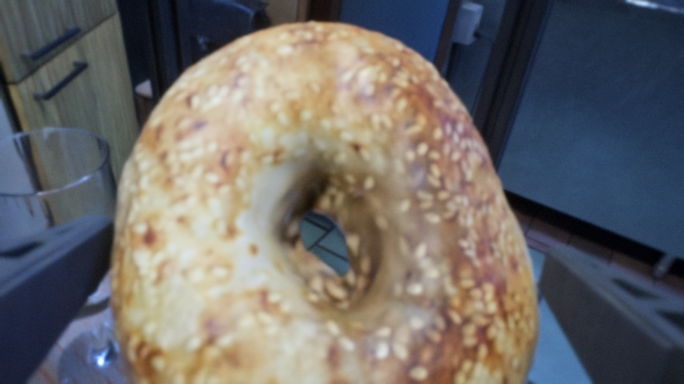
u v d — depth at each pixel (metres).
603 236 1.974
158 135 0.089
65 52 1.191
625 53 1.483
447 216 0.089
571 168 1.736
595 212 1.761
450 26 1.531
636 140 1.577
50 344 0.078
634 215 1.689
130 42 2.148
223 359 0.076
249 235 0.087
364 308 0.089
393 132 0.093
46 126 1.138
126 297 0.083
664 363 0.065
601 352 0.078
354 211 0.097
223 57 0.097
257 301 0.081
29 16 1.037
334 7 1.698
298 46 0.097
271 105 0.091
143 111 1.729
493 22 1.655
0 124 1.070
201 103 0.090
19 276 0.070
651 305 0.074
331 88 0.096
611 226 1.752
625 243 1.950
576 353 0.086
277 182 0.093
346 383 0.077
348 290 0.097
